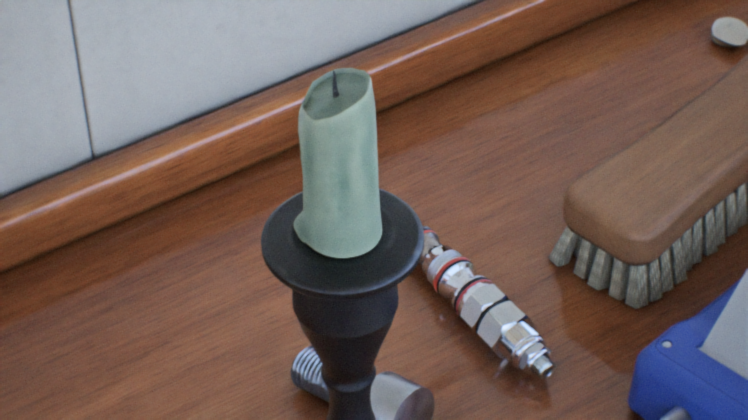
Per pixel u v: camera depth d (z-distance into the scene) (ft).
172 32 3.101
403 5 3.362
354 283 2.235
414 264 2.268
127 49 3.069
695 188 2.999
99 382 2.929
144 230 3.178
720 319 2.805
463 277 2.991
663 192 2.988
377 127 3.363
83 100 3.084
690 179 3.010
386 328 2.356
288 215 2.321
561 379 2.918
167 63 3.133
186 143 3.169
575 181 3.015
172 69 3.146
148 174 3.148
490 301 2.939
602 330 2.992
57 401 2.902
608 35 3.546
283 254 2.272
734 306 2.798
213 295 3.063
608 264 3.034
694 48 3.513
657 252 2.963
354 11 3.303
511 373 2.929
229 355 2.966
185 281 3.088
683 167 3.031
